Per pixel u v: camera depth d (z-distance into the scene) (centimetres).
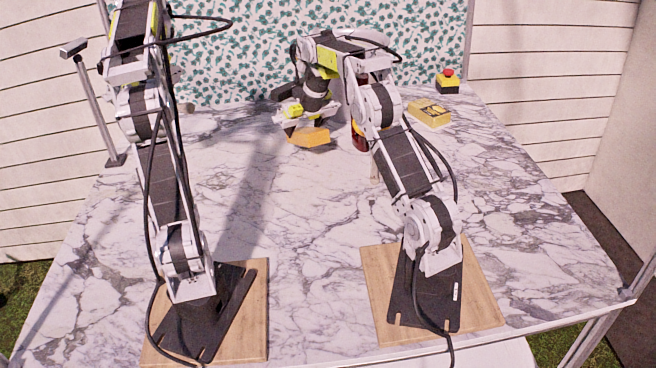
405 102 137.0
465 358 114.3
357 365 68.8
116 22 56.4
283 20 128.4
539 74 160.4
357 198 98.1
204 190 103.5
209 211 96.8
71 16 119.5
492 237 85.4
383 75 73.4
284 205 97.3
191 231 61.9
